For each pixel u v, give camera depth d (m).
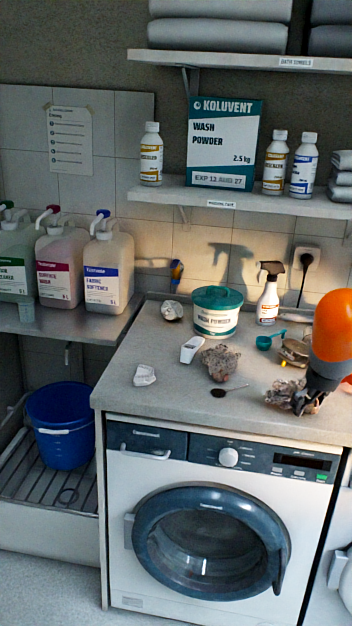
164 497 1.293
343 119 1.398
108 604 1.609
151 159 1.315
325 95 1.379
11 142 1.587
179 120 1.477
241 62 1.102
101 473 1.326
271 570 1.321
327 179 1.386
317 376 1.013
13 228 1.524
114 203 1.618
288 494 1.249
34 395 1.818
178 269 1.657
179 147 1.512
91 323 1.520
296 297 1.653
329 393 1.124
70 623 1.566
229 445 1.207
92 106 1.493
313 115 1.407
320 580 1.371
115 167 1.564
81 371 1.929
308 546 1.320
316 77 1.364
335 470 1.184
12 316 1.537
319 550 1.362
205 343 1.439
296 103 1.401
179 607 1.542
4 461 1.849
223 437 1.203
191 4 1.119
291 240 1.569
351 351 0.891
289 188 1.426
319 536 1.299
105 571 1.513
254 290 1.669
